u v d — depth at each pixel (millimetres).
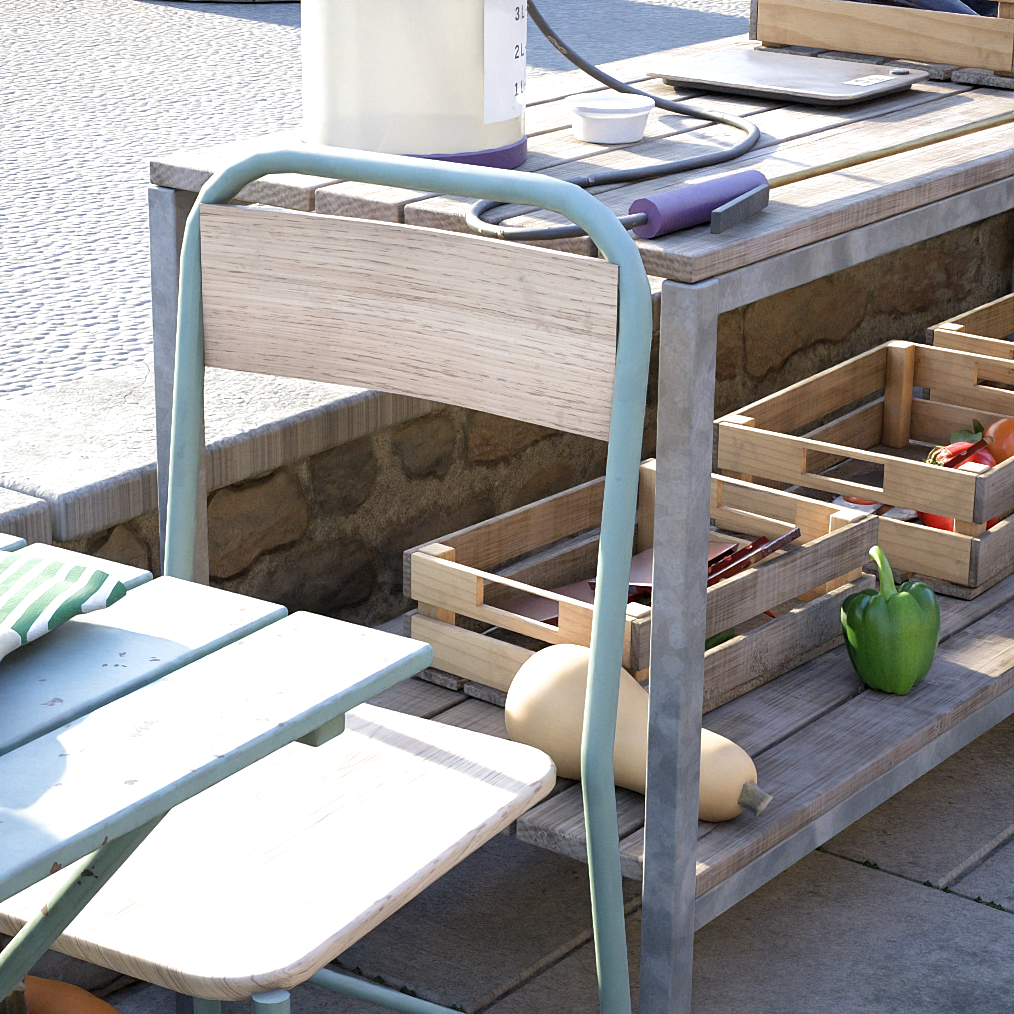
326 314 1814
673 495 1799
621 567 1703
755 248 1800
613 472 1691
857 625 2241
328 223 1792
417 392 1797
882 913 2505
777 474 2552
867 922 2487
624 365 1675
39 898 1545
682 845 1885
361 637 1241
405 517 2566
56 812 1055
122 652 1219
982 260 3503
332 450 2446
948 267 3406
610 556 1702
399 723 1797
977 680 2284
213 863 1591
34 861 1015
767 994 2354
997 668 2311
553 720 2029
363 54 1940
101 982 2324
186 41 7732
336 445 2411
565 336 1707
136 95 6839
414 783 1704
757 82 2297
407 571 2242
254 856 1600
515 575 2359
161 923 1517
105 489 2171
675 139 2132
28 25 8003
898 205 1957
